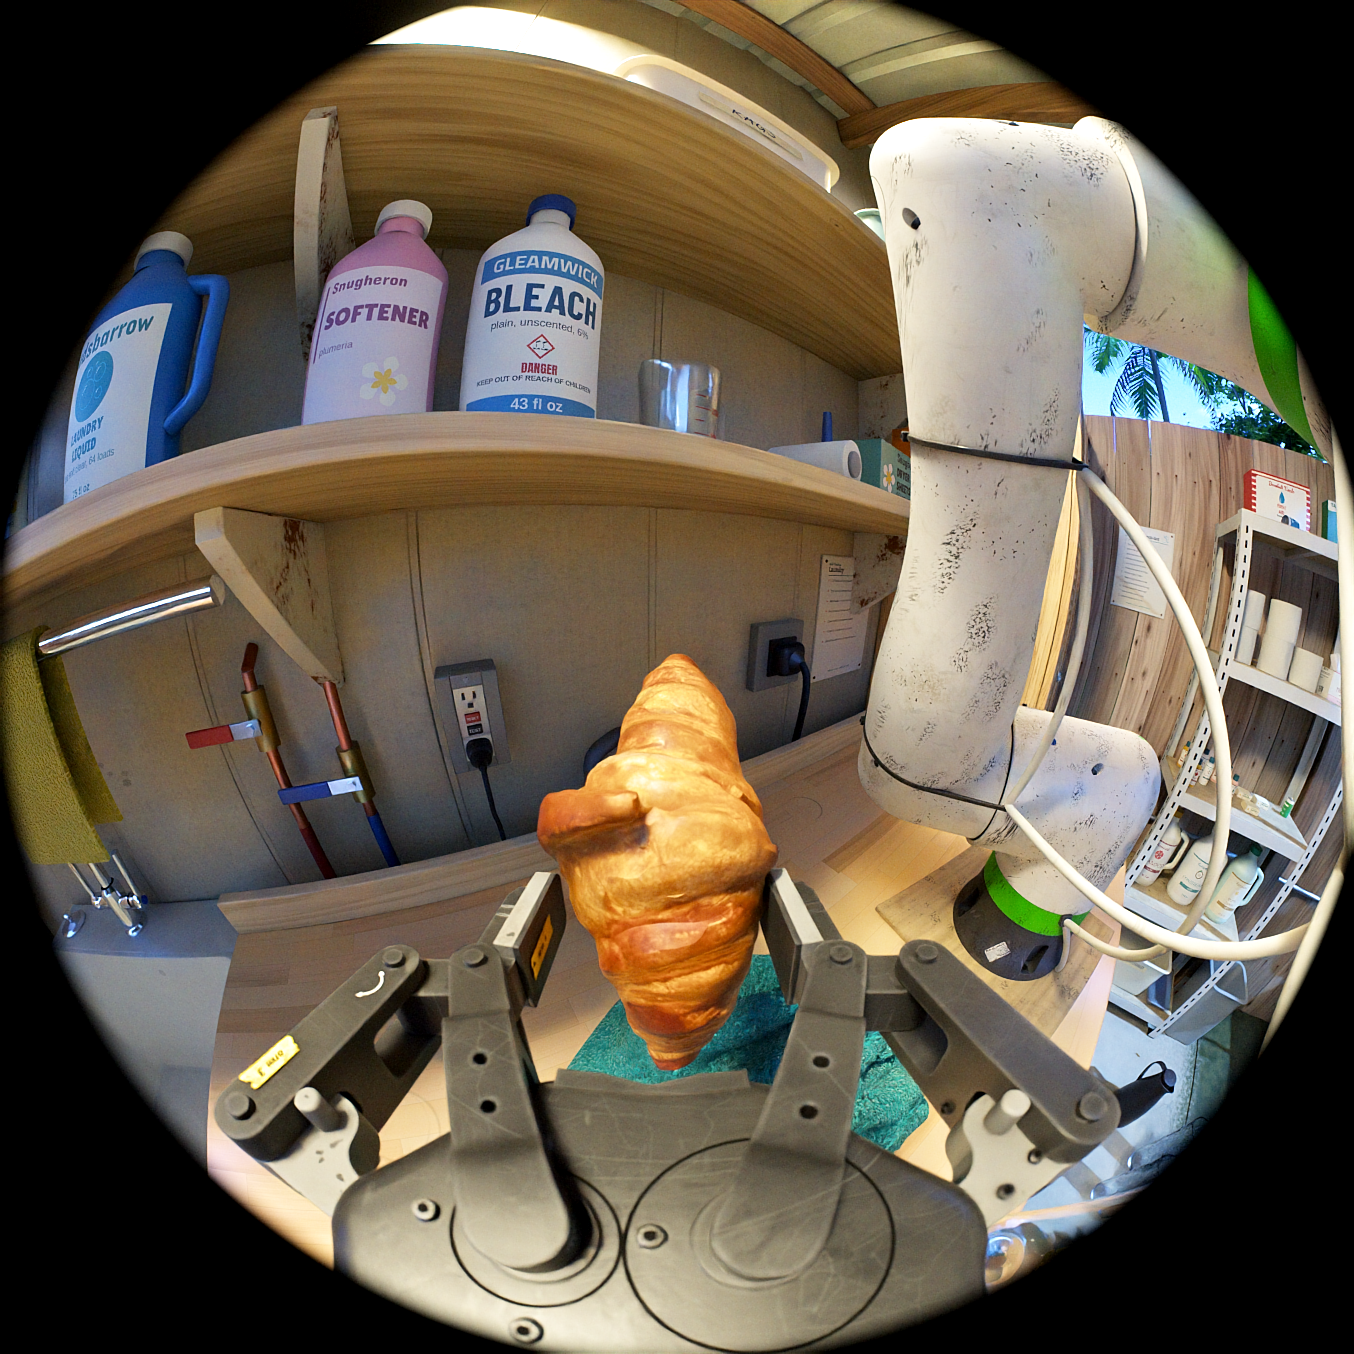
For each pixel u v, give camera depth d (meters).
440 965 0.061
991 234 0.061
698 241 0.286
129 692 0.147
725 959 0.082
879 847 0.453
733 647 0.643
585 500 0.393
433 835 0.438
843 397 0.629
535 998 0.071
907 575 0.216
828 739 0.677
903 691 0.237
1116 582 0.770
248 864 0.275
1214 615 0.461
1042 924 0.211
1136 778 0.166
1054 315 0.071
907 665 0.228
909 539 0.208
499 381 0.210
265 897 0.219
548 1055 0.207
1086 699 0.919
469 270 0.261
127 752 0.145
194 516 0.096
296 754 0.312
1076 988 0.178
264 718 0.257
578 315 0.217
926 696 0.220
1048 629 0.542
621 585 0.502
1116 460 0.663
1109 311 0.061
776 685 0.696
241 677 0.256
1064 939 0.192
